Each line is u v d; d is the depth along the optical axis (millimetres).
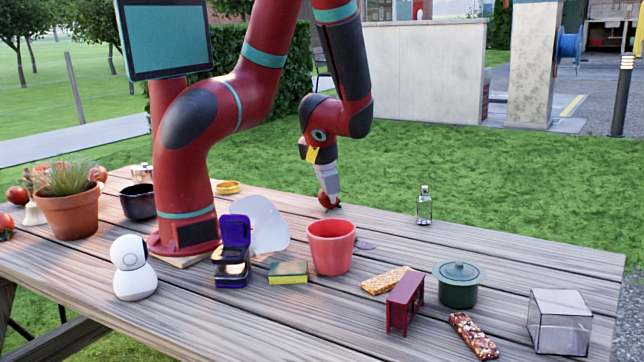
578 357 775
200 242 1166
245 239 1061
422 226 1276
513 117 5569
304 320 901
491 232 1224
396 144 5098
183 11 1087
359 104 1112
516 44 5325
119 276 978
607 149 4598
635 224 3009
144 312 947
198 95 1046
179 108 1038
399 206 3458
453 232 1233
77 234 1278
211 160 4818
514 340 826
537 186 3726
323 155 1283
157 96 1078
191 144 1061
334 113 1181
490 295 954
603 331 833
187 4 1095
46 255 1204
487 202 3459
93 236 1304
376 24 6042
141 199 1347
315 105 1209
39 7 15575
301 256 1144
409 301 831
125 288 972
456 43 5607
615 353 1903
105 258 1180
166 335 874
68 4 18415
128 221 1394
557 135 5181
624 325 2067
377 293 970
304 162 4615
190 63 1123
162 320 919
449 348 809
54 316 2317
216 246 1164
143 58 1004
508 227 3047
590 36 14427
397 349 812
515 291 964
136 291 977
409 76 6029
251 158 4827
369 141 5279
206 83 1079
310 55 7061
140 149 5363
